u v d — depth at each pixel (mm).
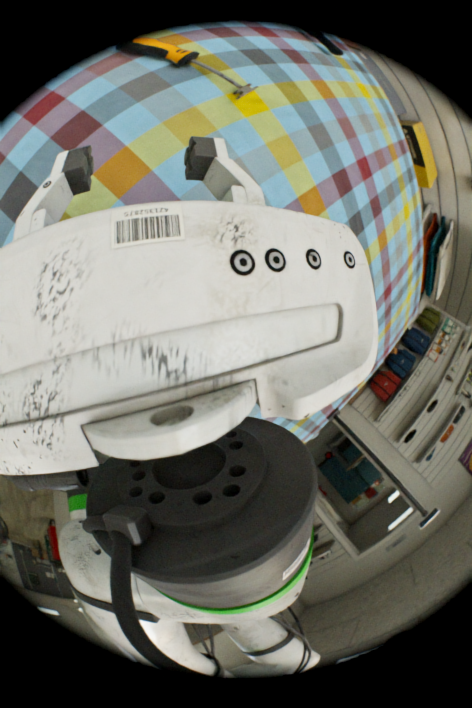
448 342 1763
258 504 52
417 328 2228
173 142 125
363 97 105
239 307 57
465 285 619
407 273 481
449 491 1020
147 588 57
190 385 54
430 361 1929
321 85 94
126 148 108
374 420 2140
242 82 86
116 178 125
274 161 177
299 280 66
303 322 71
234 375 59
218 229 52
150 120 96
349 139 177
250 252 57
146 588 56
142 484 60
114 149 103
